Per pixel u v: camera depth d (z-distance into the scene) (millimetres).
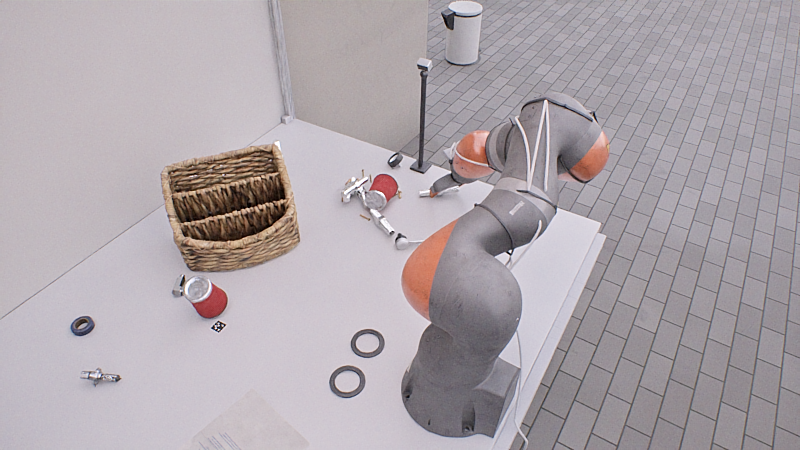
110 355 1347
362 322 1426
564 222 1724
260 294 1500
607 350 2235
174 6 1563
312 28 2231
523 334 1395
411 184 1875
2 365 1322
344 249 1634
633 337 2284
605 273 2565
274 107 2116
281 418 1221
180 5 1579
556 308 1460
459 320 957
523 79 4072
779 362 2181
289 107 2150
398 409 1238
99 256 1613
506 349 1361
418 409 1194
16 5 1199
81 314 1445
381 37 2702
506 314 952
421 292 988
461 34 4072
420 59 1674
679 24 4930
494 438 1184
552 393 2087
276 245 1580
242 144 2032
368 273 1559
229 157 1567
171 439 1182
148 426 1204
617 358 2205
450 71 4172
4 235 1364
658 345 2252
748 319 2351
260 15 1874
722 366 2171
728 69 4227
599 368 2170
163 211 1770
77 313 1448
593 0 5391
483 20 4967
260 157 1616
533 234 1047
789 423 1978
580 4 5300
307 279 1542
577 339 2279
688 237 2752
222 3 1711
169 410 1234
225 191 1560
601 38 4666
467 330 963
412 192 1842
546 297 1489
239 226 1554
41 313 1447
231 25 1777
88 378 1265
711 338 2276
